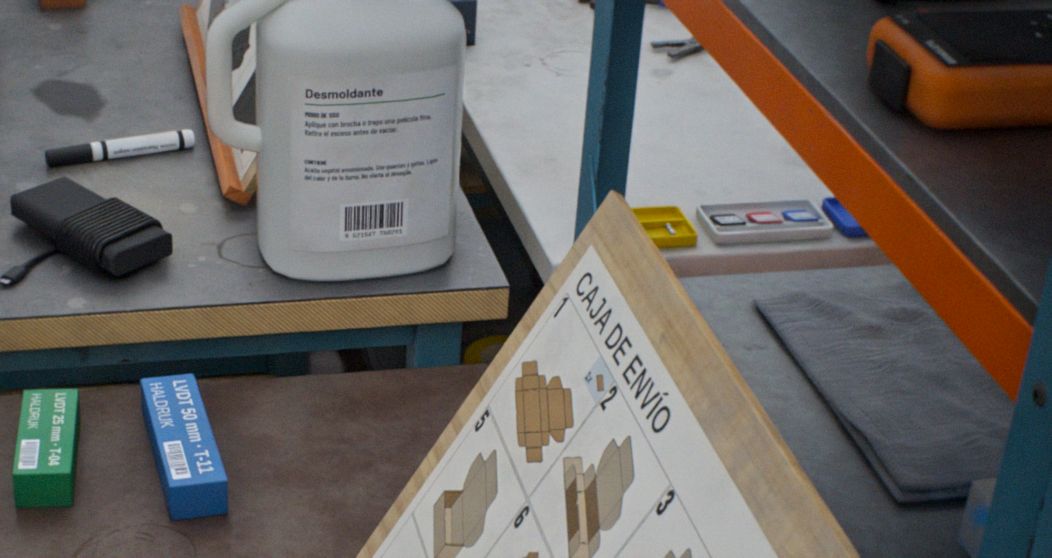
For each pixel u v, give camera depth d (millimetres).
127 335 1468
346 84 1406
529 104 1850
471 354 2567
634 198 1671
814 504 821
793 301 1472
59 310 1452
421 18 1405
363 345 1551
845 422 1326
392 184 1461
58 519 1316
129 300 1468
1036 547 798
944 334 1430
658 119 1826
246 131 1465
